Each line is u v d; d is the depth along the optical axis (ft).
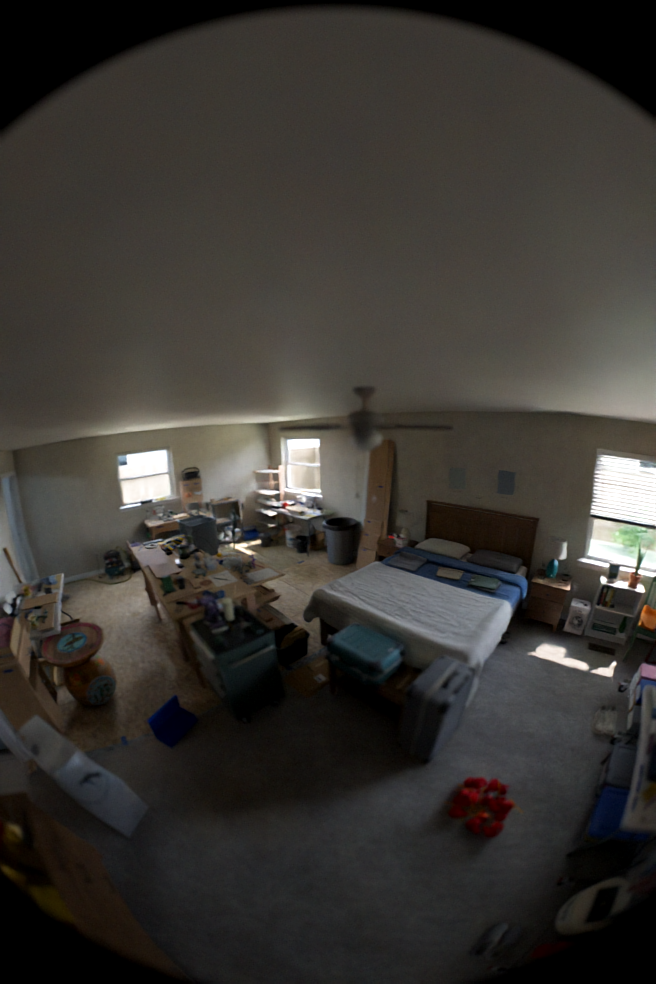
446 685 5.231
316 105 0.296
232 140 0.398
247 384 5.001
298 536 19.102
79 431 9.078
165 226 0.756
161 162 0.405
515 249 0.939
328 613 9.296
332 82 0.208
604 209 0.431
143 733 5.705
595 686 6.223
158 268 1.062
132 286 1.155
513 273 1.168
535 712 6.113
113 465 14.967
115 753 4.774
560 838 2.323
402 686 6.238
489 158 0.430
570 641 8.609
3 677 3.496
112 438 14.663
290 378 4.744
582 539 9.263
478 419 11.590
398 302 1.794
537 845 2.417
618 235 0.527
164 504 17.613
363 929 1.405
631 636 7.705
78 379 2.625
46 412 3.927
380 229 0.962
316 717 7.038
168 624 10.974
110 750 4.807
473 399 7.486
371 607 8.684
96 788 2.649
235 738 6.156
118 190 0.452
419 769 5.206
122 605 11.956
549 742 4.998
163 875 2.017
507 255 1.010
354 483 17.186
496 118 0.247
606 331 1.536
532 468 10.367
